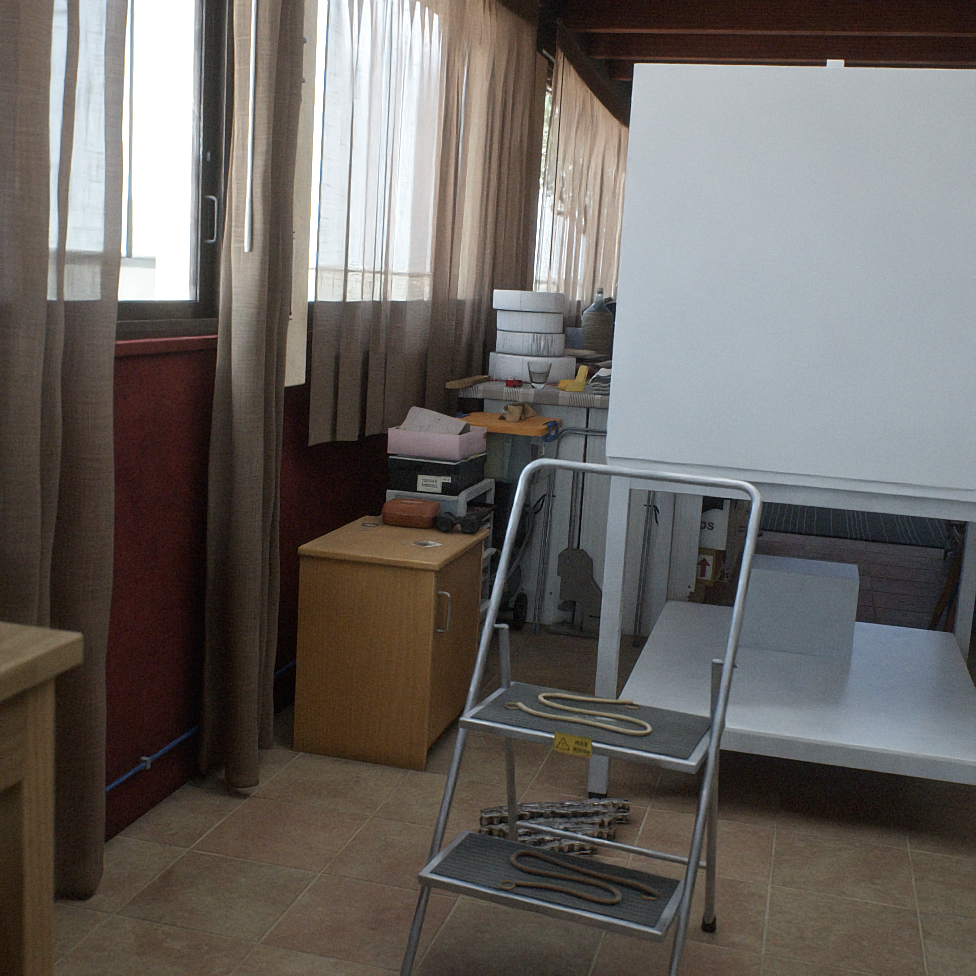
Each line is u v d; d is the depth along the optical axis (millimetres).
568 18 6075
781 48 6529
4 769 1405
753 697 3262
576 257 6694
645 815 3071
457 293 4668
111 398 2363
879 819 3127
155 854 2716
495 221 5091
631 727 2296
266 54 2771
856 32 5778
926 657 3727
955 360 2773
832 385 2844
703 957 2430
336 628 3263
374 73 3676
